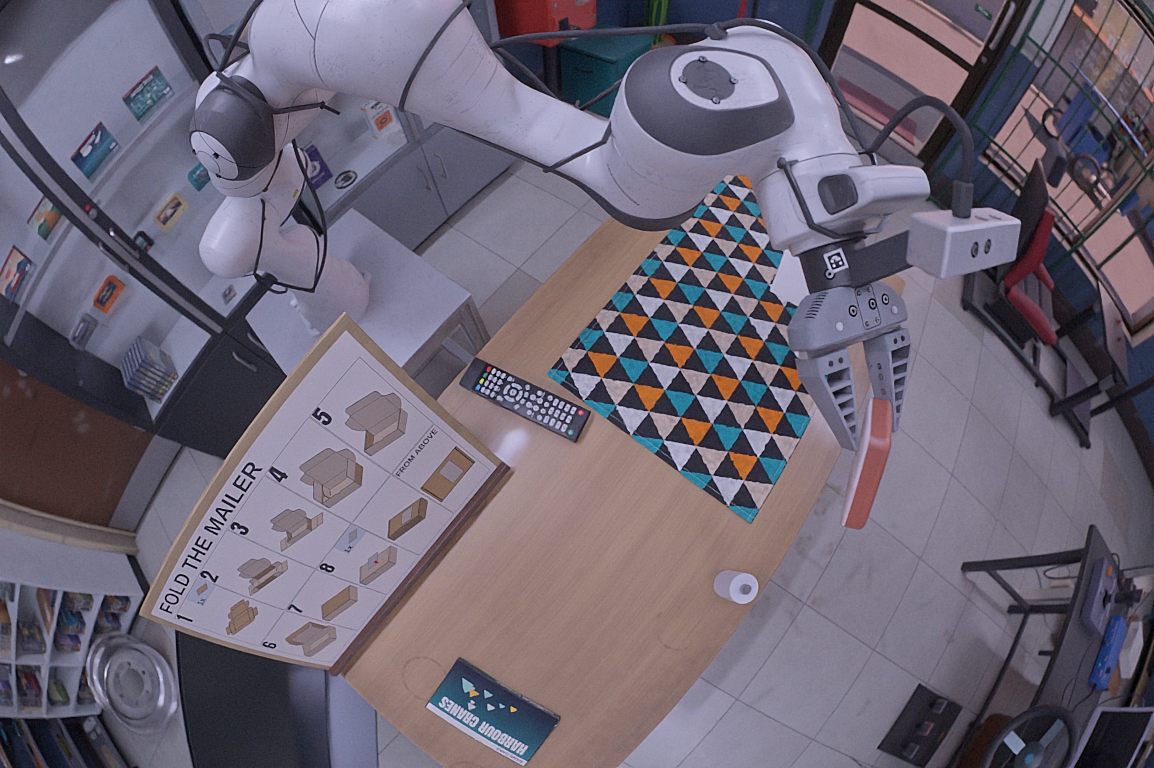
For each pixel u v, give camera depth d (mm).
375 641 531
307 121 321
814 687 1104
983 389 1461
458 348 1426
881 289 254
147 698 864
